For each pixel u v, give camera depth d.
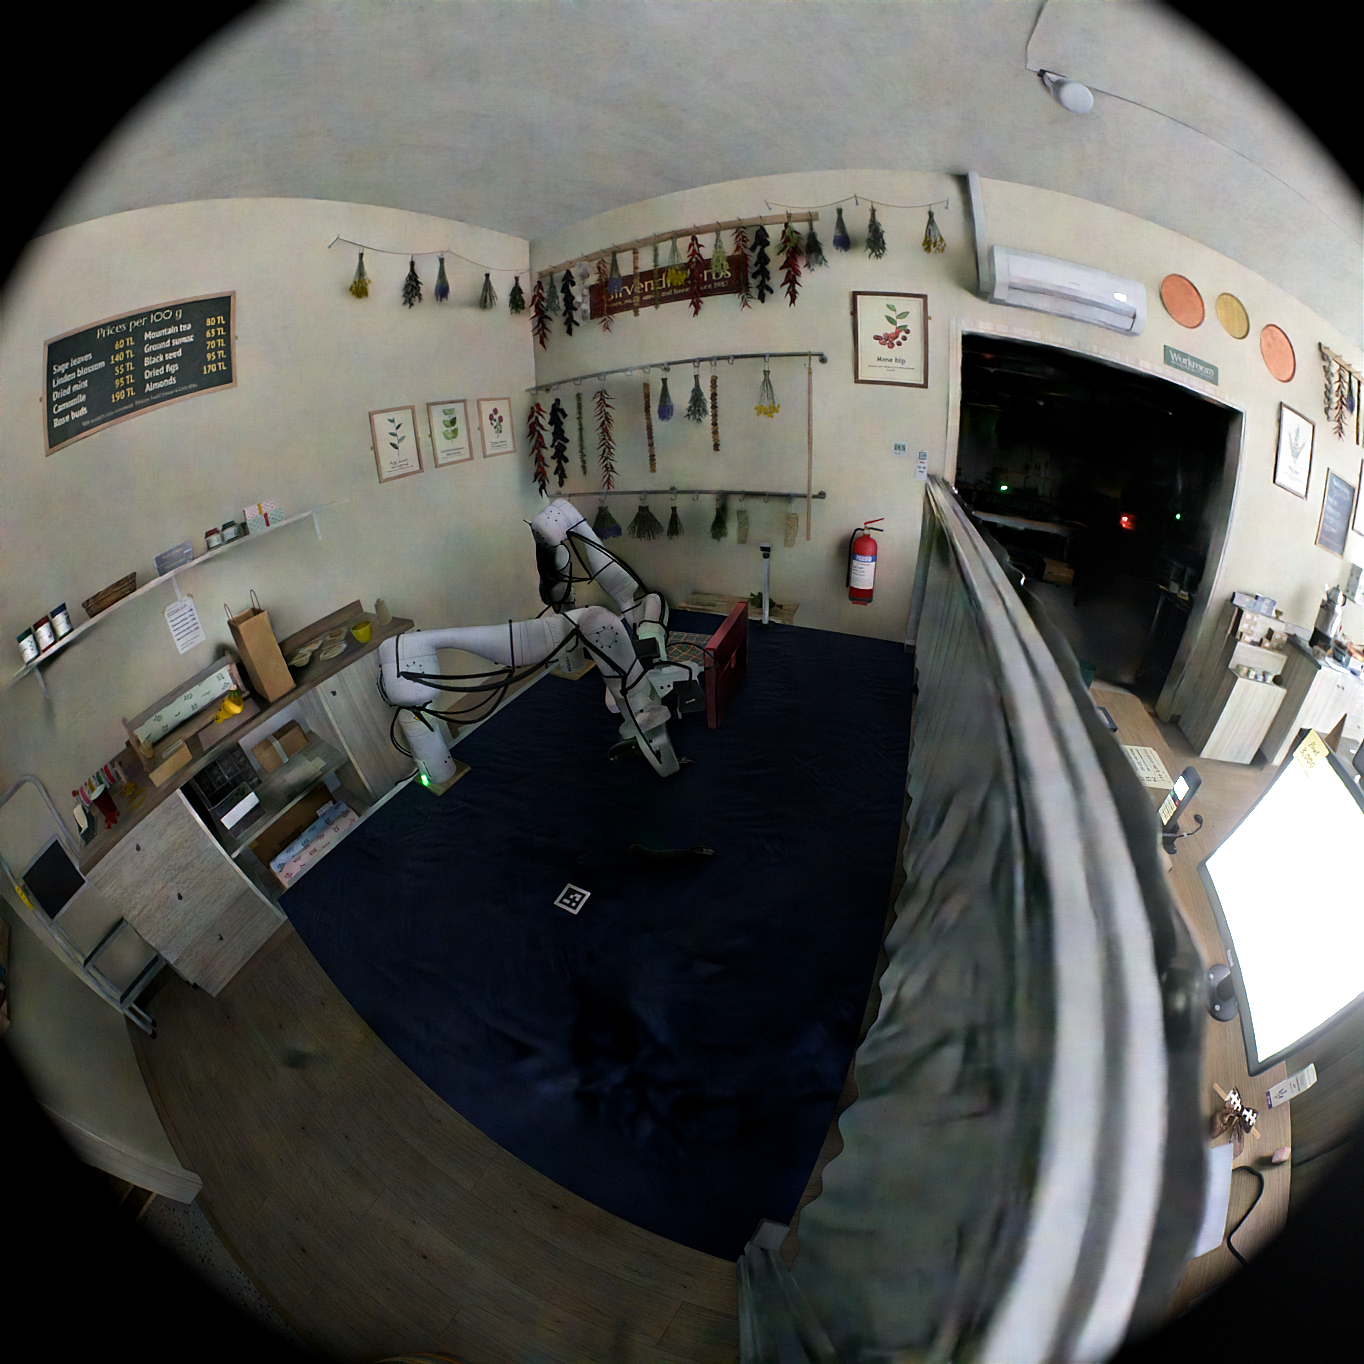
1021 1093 0.070
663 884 0.798
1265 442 1.059
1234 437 1.224
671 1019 0.563
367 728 1.593
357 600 1.876
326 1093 0.665
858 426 2.224
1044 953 0.095
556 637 0.665
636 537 3.086
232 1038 0.650
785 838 0.886
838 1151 0.726
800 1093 0.446
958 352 1.802
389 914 0.681
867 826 0.895
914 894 0.561
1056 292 1.290
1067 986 0.079
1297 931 0.144
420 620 2.316
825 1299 0.102
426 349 1.852
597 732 1.225
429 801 0.974
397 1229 0.343
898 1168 0.176
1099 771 0.148
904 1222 0.120
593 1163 0.349
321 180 0.686
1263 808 0.284
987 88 0.501
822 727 1.207
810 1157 0.355
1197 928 0.377
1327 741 0.558
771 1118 0.415
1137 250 0.980
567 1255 0.429
